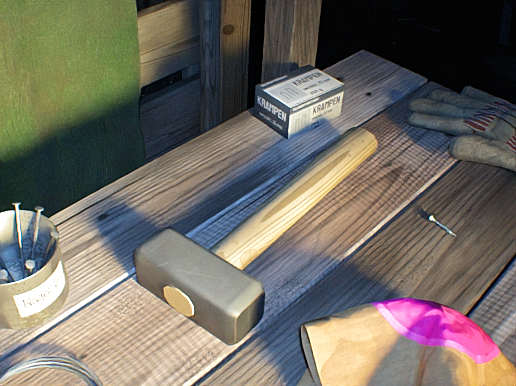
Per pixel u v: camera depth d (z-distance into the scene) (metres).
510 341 0.454
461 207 0.572
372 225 0.549
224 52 0.996
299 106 0.624
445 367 0.358
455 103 0.672
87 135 0.880
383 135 0.657
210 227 0.537
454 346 0.369
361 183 0.592
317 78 0.663
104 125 0.893
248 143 0.634
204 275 0.439
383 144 0.644
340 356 0.387
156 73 0.938
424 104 0.674
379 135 0.656
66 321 0.452
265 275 0.497
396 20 2.659
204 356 0.436
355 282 0.496
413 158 0.628
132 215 0.545
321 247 0.525
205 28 0.942
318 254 0.518
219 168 0.601
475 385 0.371
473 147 0.585
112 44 0.830
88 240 0.518
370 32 2.542
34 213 0.462
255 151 0.624
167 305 0.469
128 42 0.851
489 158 0.585
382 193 0.583
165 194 0.568
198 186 0.579
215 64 0.995
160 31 0.901
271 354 0.440
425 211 0.566
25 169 0.807
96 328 0.448
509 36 2.519
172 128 1.029
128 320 0.456
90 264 0.497
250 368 0.430
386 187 0.590
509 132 0.602
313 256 0.516
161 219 0.542
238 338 0.437
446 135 0.664
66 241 0.516
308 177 0.543
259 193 0.575
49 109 0.812
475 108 0.656
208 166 0.602
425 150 0.640
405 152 0.635
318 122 0.661
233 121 0.663
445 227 0.545
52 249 0.479
